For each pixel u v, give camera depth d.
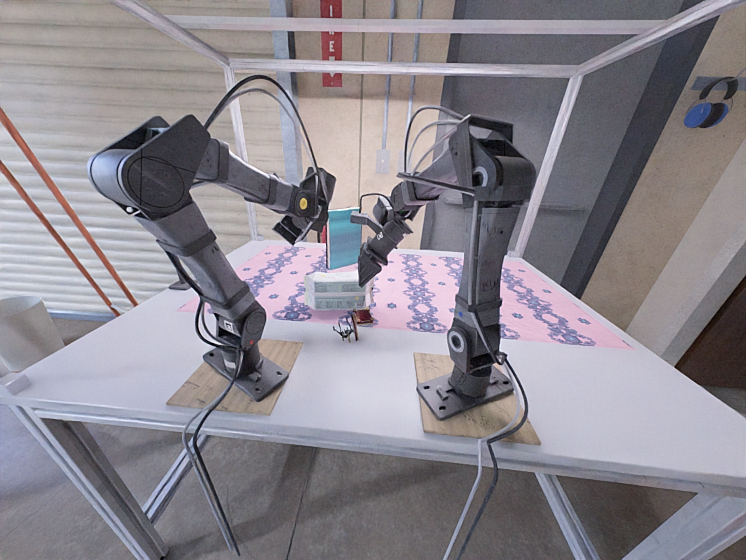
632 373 0.557
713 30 1.089
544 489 0.890
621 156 1.389
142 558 0.772
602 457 0.392
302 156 1.408
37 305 1.507
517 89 1.322
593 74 1.277
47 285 1.851
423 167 1.390
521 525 0.946
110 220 1.592
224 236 1.591
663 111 1.207
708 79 1.154
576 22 0.672
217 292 0.393
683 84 1.160
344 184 1.457
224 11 1.123
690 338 1.456
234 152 1.370
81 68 1.254
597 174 1.466
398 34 1.159
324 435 0.419
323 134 1.354
